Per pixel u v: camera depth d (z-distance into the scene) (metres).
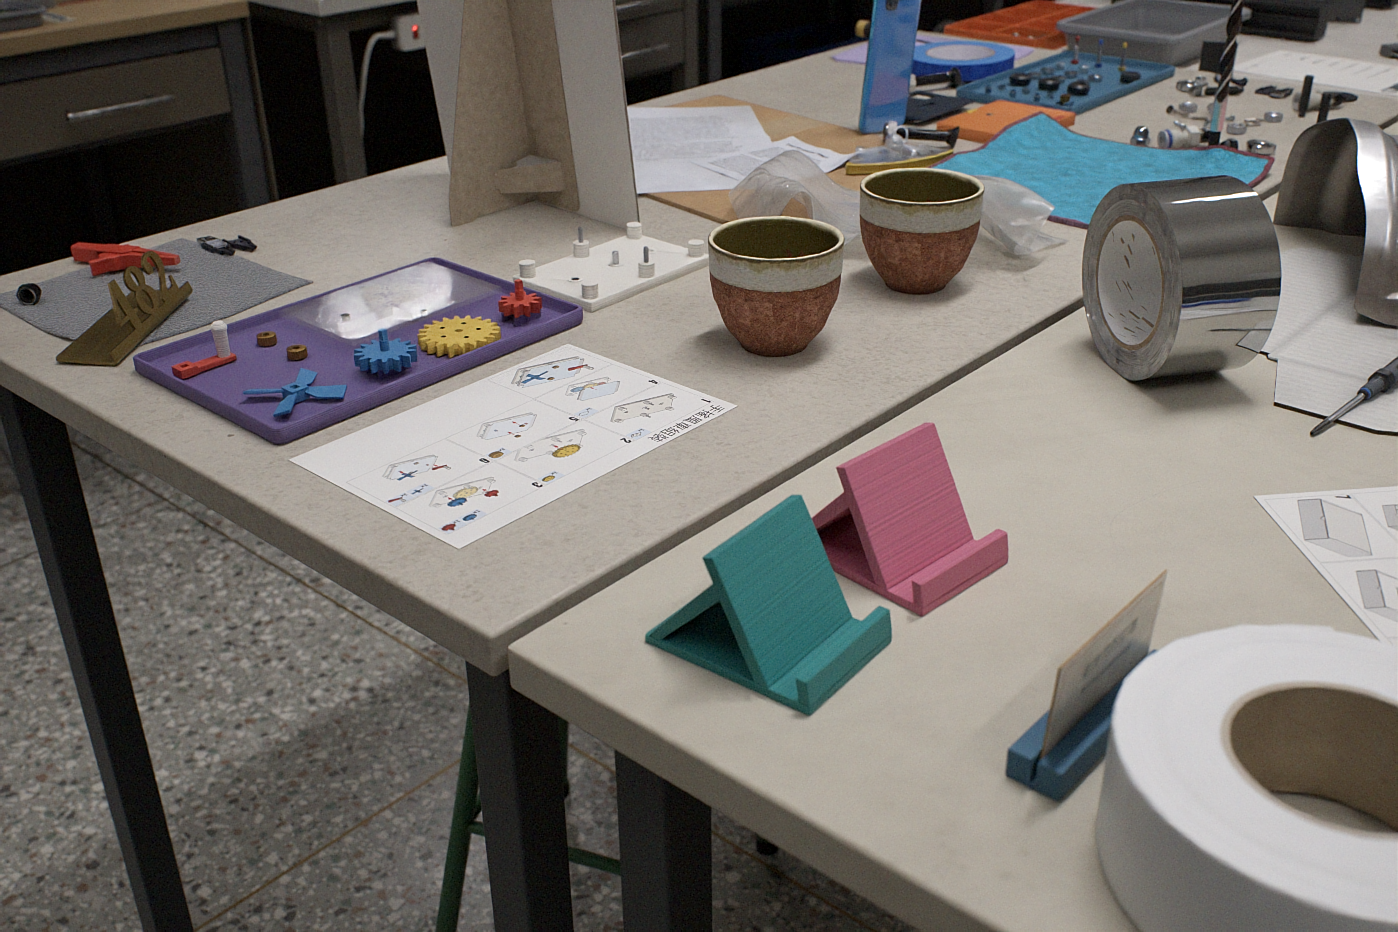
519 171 1.172
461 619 0.654
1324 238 1.110
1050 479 0.766
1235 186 0.835
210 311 0.995
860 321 0.970
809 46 4.408
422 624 0.679
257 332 0.956
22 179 2.706
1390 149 0.958
